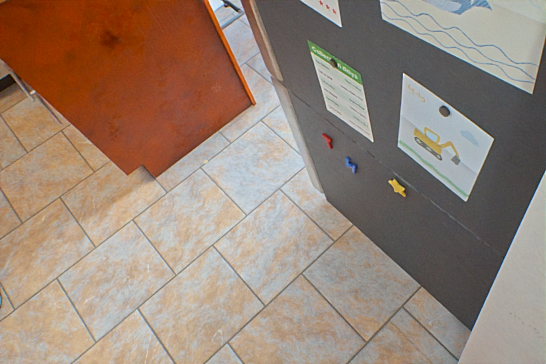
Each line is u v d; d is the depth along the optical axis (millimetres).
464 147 713
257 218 1808
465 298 1230
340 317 1567
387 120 855
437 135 751
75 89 1512
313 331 1557
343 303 1590
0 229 1958
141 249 1813
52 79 1446
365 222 1491
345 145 1129
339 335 1538
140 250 1812
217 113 1993
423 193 961
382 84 777
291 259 1700
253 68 2228
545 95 514
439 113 701
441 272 1236
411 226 1165
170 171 1986
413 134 813
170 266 1759
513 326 670
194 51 1729
